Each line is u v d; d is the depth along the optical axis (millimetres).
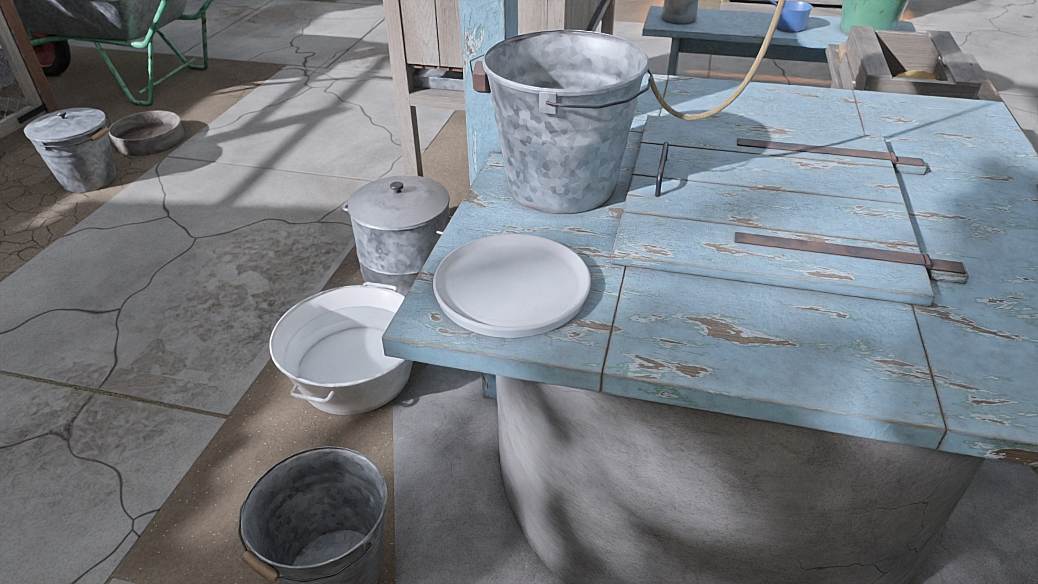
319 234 2652
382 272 2306
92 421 1953
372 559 1466
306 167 3054
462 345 1051
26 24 3477
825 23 3047
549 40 1360
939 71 2357
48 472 1821
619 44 1321
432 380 2052
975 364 1005
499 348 1044
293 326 2059
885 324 1073
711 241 1211
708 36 2986
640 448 1157
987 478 1762
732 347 1039
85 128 2784
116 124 3264
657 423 1103
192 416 1962
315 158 3116
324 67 3941
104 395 2028
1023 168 1433
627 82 1161
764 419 979
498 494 1747
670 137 1513
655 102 1704
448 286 1147
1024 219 1289
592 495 1310
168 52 4157
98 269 2500
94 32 3415
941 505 1239
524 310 1098
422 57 2275
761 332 1063
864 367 1003
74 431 1926
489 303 1112
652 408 1091
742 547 1212
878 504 1140
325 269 2481
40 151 2796
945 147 1507
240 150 3185
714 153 1454
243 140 3261
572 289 1136
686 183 1362
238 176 3001
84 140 2789
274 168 3054
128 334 2230
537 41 1355
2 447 1887
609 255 1221
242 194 2886
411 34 2237
